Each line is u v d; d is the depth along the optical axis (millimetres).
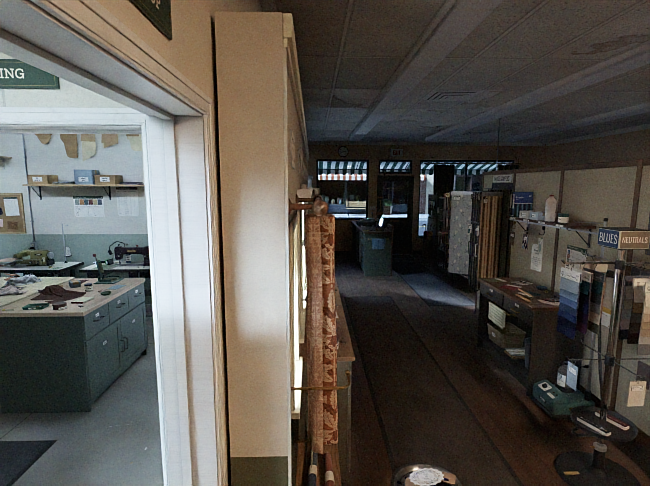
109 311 3633
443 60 3758
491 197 4718
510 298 3862
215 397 1263
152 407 3422
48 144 5676
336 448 2330
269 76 1238
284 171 1283
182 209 1169
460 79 4425
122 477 2600
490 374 4038
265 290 1336
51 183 5584
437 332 5194
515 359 4028
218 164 1321
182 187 1160
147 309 6057
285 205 1298
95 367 3410
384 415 3302
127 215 5855
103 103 1327
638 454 2837
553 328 3537
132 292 4096
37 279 4121
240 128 1258
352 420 3239
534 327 3529
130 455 2813
